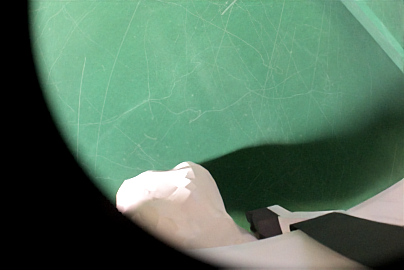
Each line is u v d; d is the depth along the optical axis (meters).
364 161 0.125
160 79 0.098
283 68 0.128
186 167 0.070
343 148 0.124
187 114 0.098
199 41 0.114
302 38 0.140
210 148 0.096
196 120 0.099
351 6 0.145
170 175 0.064
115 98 0.083
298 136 0.117
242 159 0.100
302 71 0.132
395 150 0.137
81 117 0.069
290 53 0.134
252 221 0.068
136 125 0.083
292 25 0.141
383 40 0.140
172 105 0.096
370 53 0.158
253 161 0.102
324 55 0.142
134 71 0.093
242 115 0.109
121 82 0.088
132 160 0.075
